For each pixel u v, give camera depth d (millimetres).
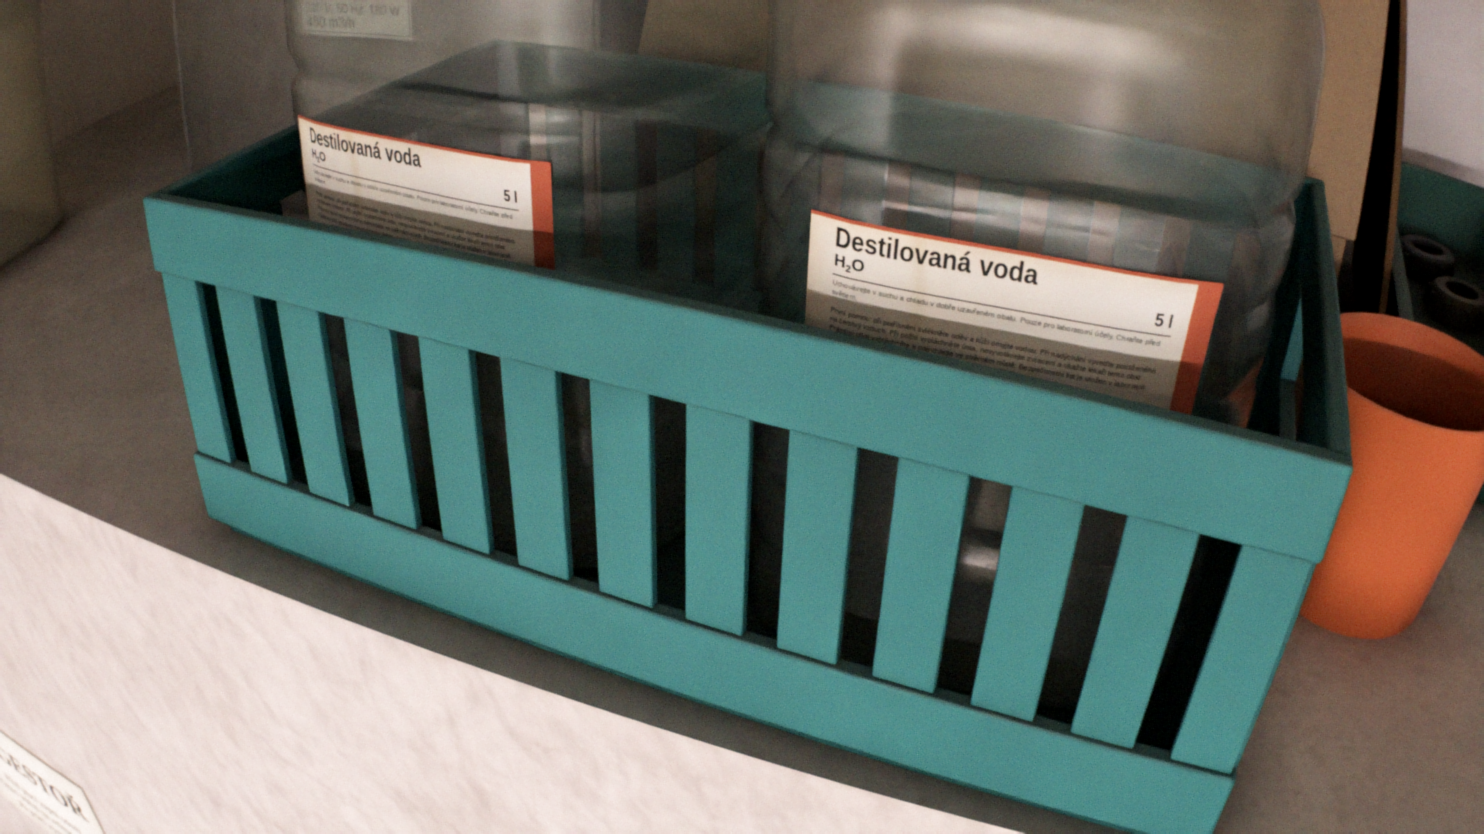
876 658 356
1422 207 790
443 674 423
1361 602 426
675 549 463
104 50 1011
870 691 361
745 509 349
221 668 486
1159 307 309
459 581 414
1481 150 845
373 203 396
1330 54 465
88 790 641
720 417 336
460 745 441
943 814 365
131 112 993
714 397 331
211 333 436
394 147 380
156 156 879
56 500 481
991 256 315
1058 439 295
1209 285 303
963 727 353
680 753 395
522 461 375
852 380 311
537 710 412
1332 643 433
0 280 681
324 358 391
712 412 336
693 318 321
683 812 411
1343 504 413
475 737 435
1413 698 404
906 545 332
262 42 701
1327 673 418
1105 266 307
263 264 379
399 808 484
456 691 425
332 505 424
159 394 563
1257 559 290
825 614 356
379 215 397
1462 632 436
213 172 415
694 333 324
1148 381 321
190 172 778
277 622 450
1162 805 337
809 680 369
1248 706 311
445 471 392
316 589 444
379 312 367
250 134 741
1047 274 313
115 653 526
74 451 515
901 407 309
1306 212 443
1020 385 293
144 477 501
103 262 701
